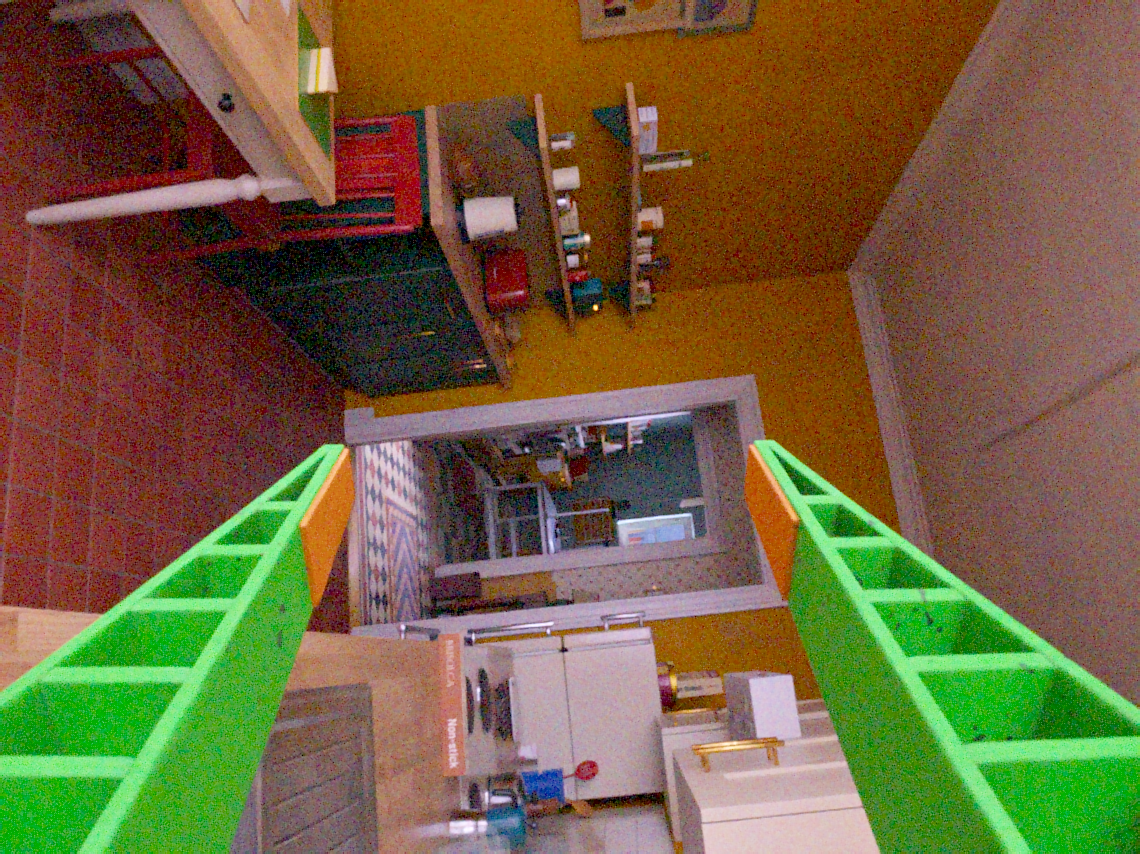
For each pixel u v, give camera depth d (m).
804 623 0.133
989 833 0.076
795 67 2.815
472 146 3.059
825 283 4.452
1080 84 2.385
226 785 0.102
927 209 3.569
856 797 1.182
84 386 2.178
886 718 0.100
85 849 0.073
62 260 2.143
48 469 1.994
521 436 7.803
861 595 0.113
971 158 3.114
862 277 4.403
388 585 4.897
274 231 2.438
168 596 0.118
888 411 4.211
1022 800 0.087
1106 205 2.337
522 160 3.176
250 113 1.726
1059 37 2.456
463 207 3.012
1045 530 2.886
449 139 3.004
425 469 6.280
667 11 2.493
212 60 1.567
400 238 3.140
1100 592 2.585
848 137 3.248
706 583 6.050
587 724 3.141
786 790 1.316
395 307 3.382
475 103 2.826
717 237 3.951
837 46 2.730
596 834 2.610
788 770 1.498
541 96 2.819
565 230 3.432
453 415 4.382
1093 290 2.449
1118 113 2.232
